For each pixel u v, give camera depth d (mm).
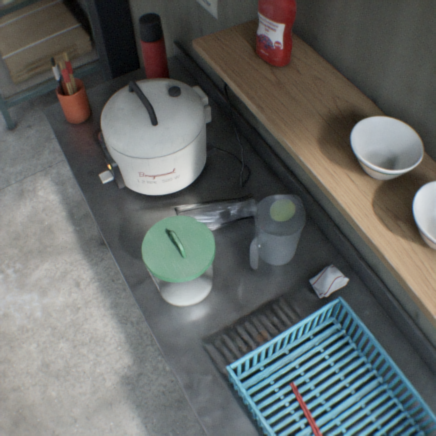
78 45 2716
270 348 1023
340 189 758
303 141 819
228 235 1278
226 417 1013
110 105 1242
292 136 827
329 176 774
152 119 1163
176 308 1167
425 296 646
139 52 2196
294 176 1302
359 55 846
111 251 1267
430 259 679
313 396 1029
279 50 898
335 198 751
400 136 762
